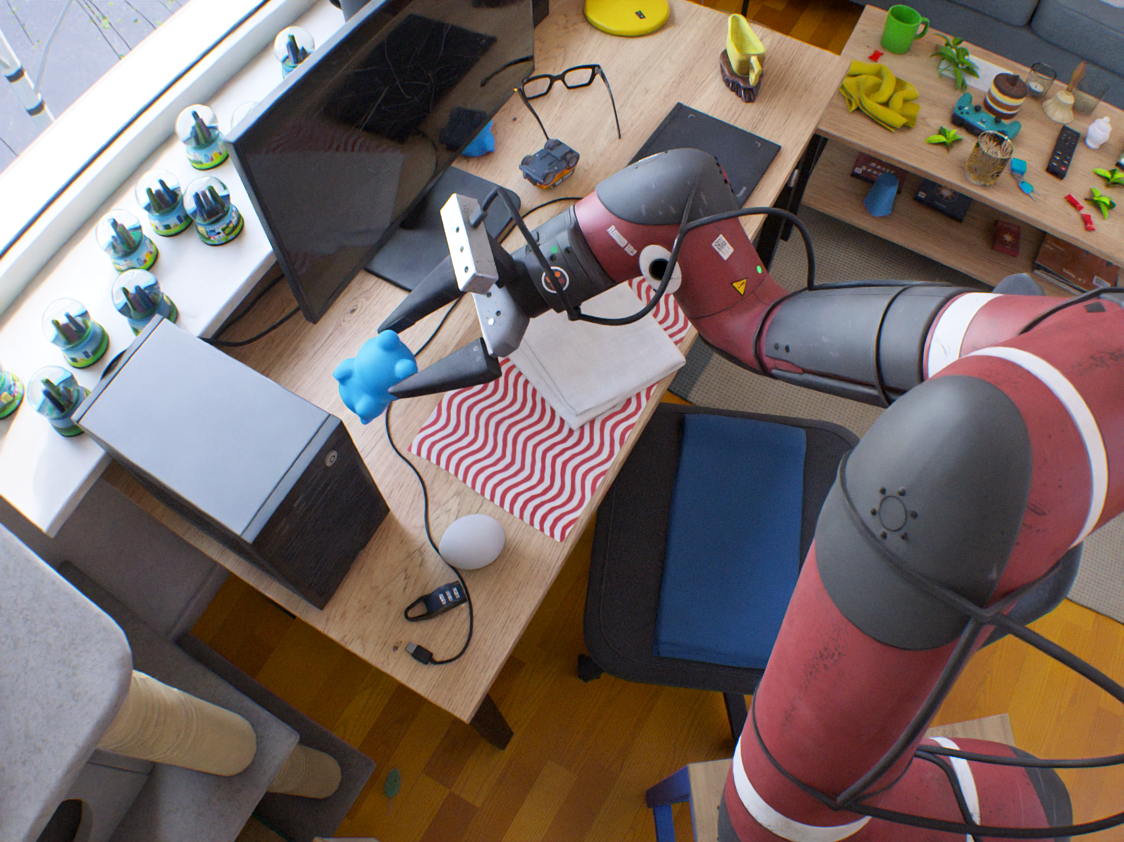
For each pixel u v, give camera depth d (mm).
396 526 1034
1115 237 1644
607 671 1230
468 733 1601
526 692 1639
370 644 965
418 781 1557
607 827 1517
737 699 1536
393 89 948
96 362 1005
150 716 804
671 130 1333
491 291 778
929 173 1720
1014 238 1954
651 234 702
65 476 933
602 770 1568
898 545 352
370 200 1018
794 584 1257
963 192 1712
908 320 535
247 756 1071
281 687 1639
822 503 1325
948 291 529
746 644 1214
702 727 1604
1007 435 321
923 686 380
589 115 1363
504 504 1046
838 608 391
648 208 691
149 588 1513
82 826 982
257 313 1184
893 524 352
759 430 1357
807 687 432
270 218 860
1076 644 1658
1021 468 319
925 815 570
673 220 691
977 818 566
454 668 953
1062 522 330
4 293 1035
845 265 2118
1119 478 338
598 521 1328
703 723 1608
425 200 1244
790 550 1281
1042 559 337
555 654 1675
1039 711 1595
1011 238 1954
